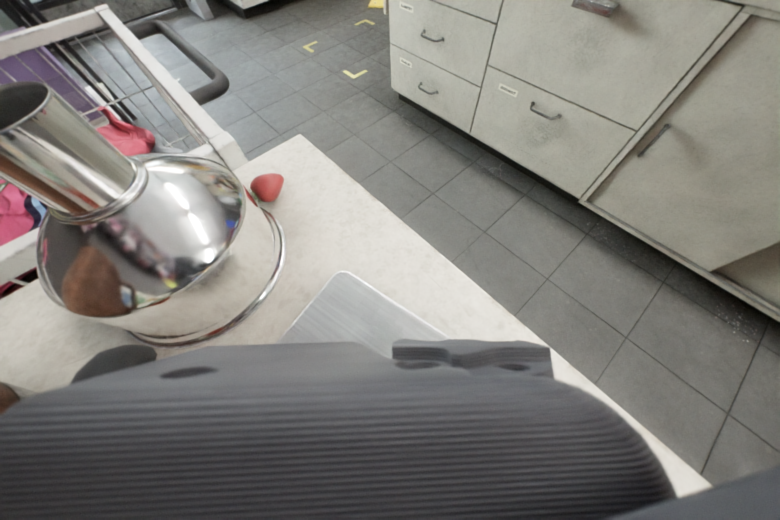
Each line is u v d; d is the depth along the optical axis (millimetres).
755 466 749
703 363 880
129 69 1977
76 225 129
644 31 711
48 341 186
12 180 108
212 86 346
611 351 909
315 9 2374
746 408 815
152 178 143
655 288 1010
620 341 923
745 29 602
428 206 1244
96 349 182
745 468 747
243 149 1490
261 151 1476
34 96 116
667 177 865
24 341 186
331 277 182
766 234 774
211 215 151
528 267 1072
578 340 930
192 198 148
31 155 103
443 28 1118
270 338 181
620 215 1045
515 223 1178
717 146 742
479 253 1112
